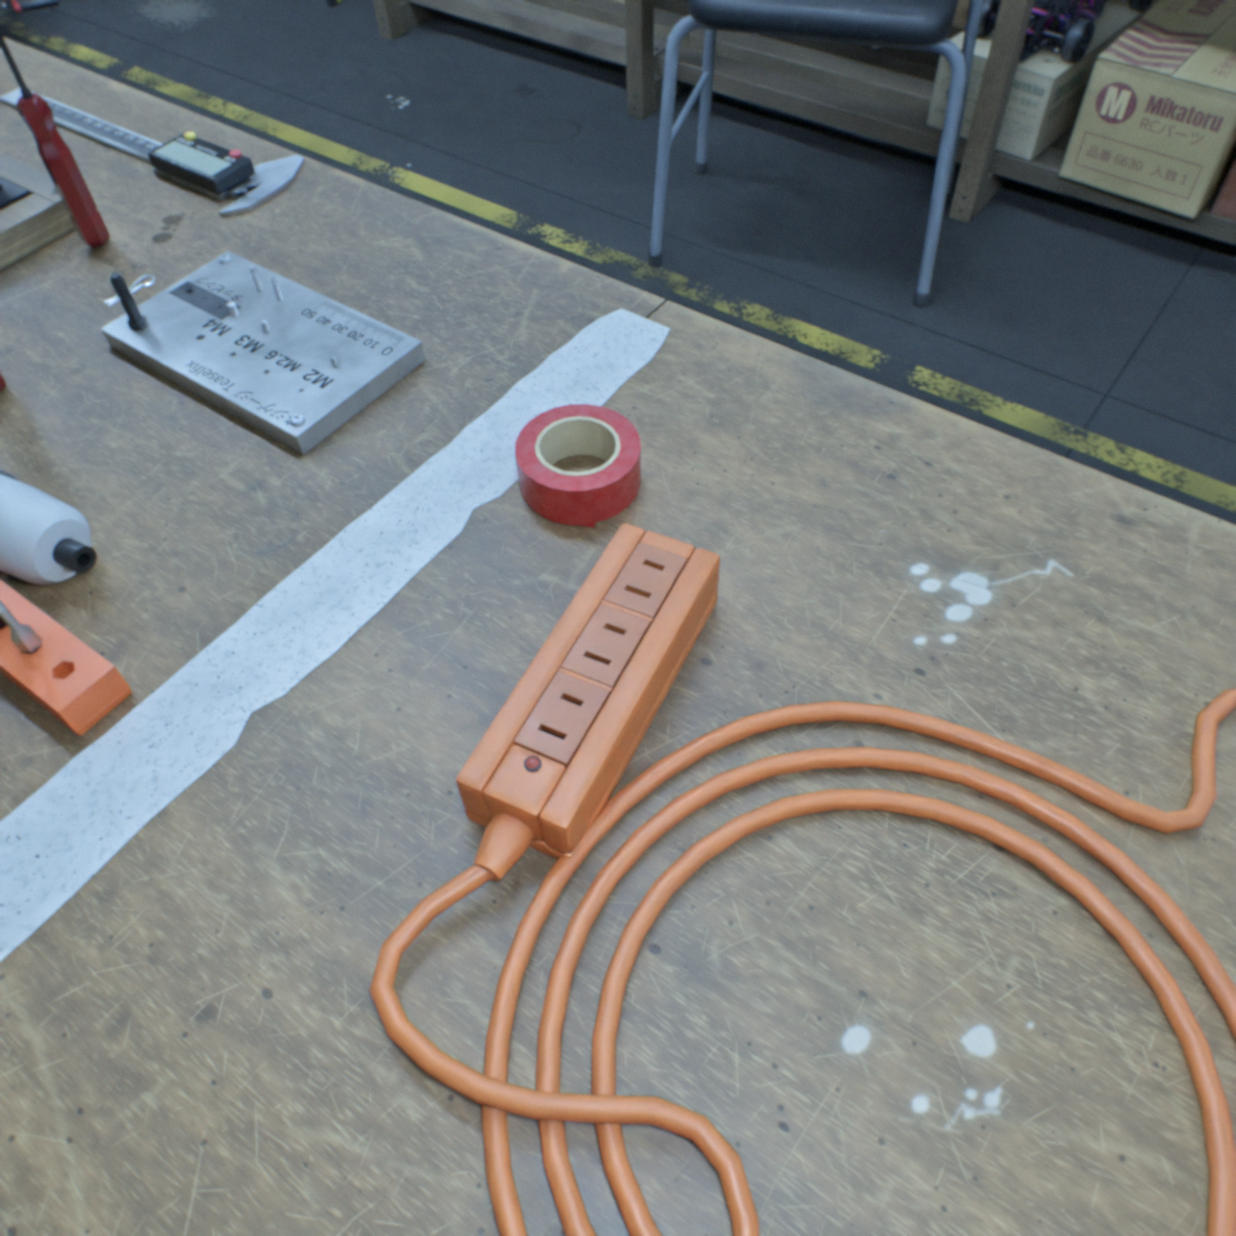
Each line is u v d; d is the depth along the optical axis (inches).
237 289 18.79
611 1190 9.91
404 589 14.72
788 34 58.31
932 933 11.37
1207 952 10.89
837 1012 10.88
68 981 11.35
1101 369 63.05
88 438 16.97
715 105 85.64
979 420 60.55
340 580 14.84
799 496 15.61
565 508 15.09
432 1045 10.38
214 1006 11.13
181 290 18.81
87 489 16.22
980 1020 10.78
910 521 15.22
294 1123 10.37
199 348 17.73
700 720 13.19
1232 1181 9.57
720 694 13.42
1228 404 60.71
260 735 13.26
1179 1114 10.16
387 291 19.29
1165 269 69.26
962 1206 9.73
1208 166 63.39
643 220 75.11
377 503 15.79
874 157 79.58
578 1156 10.10
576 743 11.85
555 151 81.76
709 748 12.70
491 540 15.26
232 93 89.87
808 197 76.32
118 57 95.15
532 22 88.11
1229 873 11.69
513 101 87.24
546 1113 9.92
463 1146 10.19
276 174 21.88
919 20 54.71
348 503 15.84
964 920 11.45
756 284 69.72
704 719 13.19
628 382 17.41
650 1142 10.16
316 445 16.68
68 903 11.92
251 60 93.84
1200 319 65.79
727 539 15.11
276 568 15.05
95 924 11.75
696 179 78.42
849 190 76.74
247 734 13.28
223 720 13.40
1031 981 11.01
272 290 18.74
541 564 14.93
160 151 21.92
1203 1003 10.81
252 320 18.19
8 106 24.51
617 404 17.07
